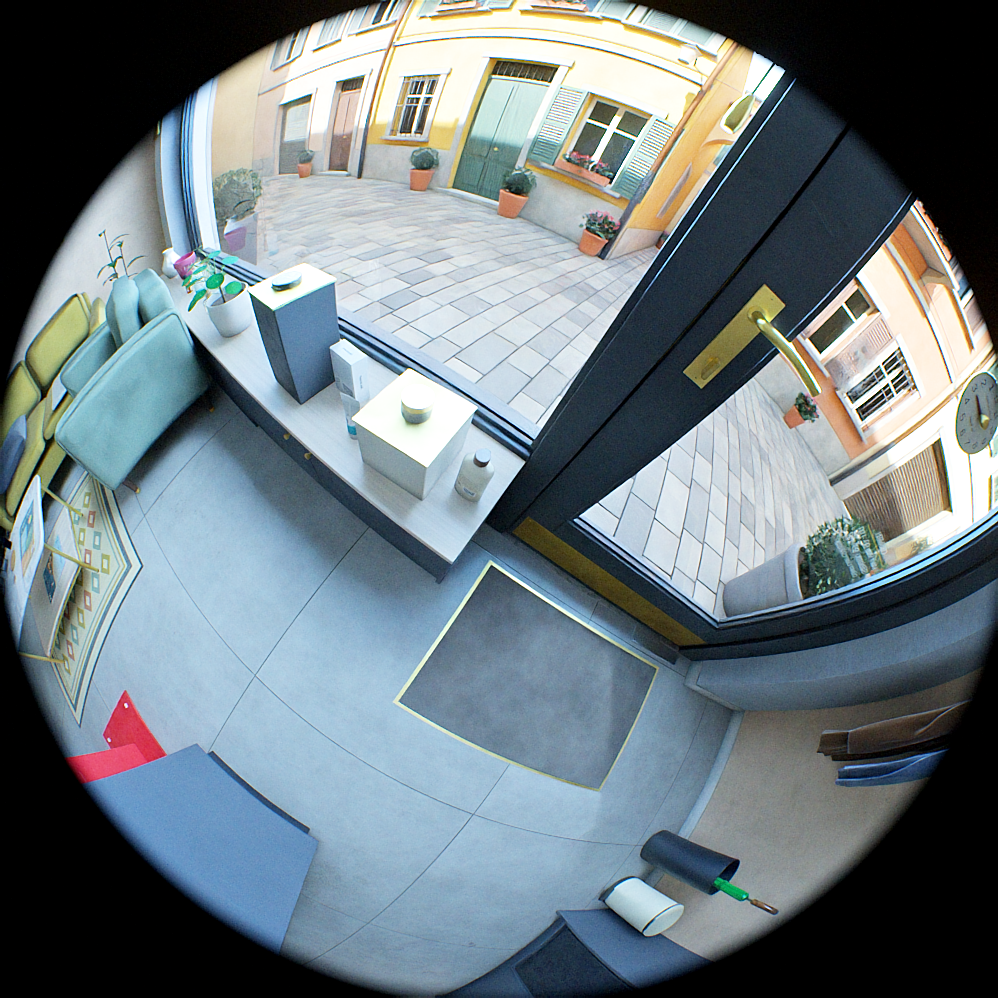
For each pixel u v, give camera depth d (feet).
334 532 3.187
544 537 3.393
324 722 2.264
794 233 0.492
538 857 1.976
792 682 1.996
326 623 2.750
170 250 1.703
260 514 2.942
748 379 1.143
